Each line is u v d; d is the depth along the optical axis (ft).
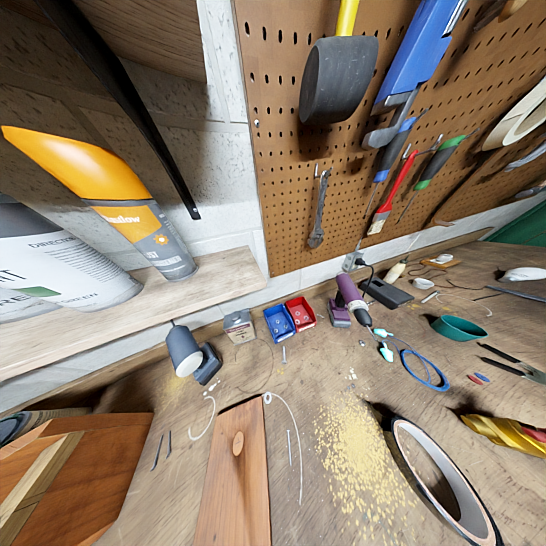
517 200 2.721
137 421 1.256
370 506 1.029
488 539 0.939
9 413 1.411
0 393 1.346
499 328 1.835
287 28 0.731
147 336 1.528
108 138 0.748
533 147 1.976
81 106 0.705
